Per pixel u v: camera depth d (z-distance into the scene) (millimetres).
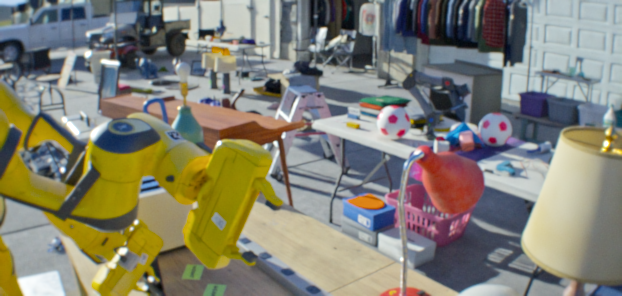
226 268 1280
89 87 9025
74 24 14311
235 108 6590
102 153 652
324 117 4288
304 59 11516
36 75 11106
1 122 590
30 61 10566
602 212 624
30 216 3366
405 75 9401
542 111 4850
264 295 1162
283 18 12349
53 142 5333
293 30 12141
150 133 706
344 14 12721
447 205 1072
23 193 632
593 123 3816
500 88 5235
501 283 2669
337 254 1369
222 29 10037
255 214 1621
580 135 771
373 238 3142
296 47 12155
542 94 5123
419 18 7780
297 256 1355
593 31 6598
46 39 14007
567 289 768
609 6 6273
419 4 7725
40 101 6171
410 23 8013
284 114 4435
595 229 630
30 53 10498
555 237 679
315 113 4477
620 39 6251
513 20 6428
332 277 1250
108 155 652
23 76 10705
